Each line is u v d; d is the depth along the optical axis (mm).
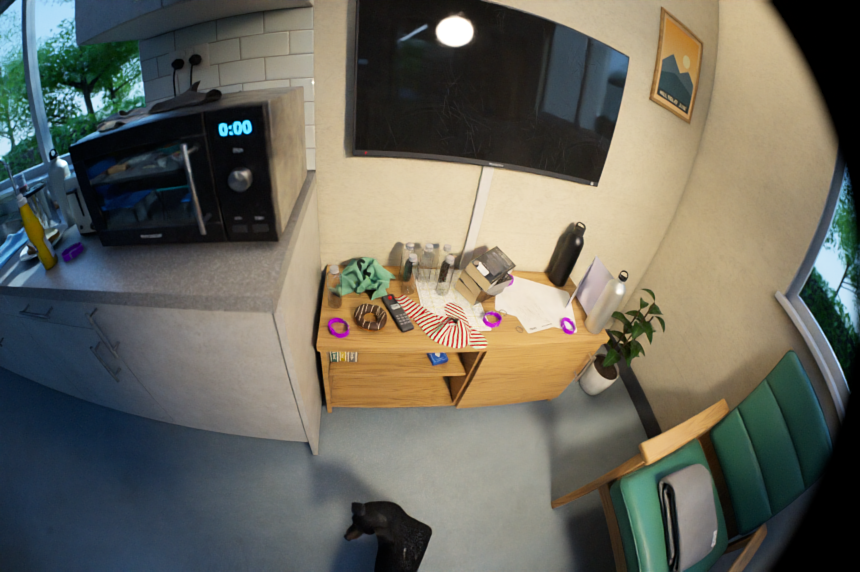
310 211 902
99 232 569
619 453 1015
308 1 563
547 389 1174
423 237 1147
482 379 1081
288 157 631
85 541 618
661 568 300
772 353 375
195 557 732
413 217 1092
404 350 932
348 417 1267
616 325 1464
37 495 666
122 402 946
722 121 533
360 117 802
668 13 390
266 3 539
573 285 1178
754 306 502
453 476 1056
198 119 434
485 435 1189
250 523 881
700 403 746
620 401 1240
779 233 347
